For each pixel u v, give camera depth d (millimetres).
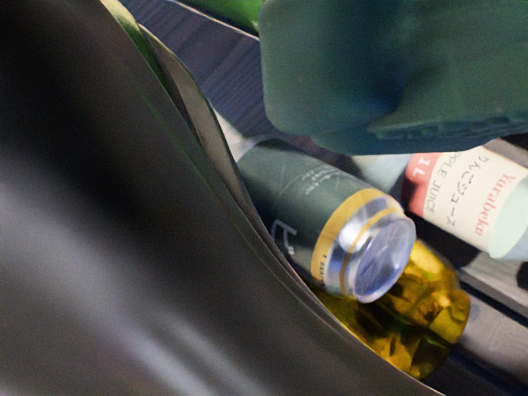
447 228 534
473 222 509
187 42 422
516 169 508
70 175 165
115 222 162
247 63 464
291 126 79
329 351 150
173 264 160
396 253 448
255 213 196
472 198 507
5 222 161
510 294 667
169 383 148
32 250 160
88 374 157
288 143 483
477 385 628
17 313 161
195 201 172
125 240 161
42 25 181
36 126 167
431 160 529
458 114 67
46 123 168
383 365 151
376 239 423
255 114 490
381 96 72
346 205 425
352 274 419
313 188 438
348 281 424
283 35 75
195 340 150
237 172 210
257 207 452
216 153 219
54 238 160
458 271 706
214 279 160
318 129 77
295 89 74
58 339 159
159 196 168
